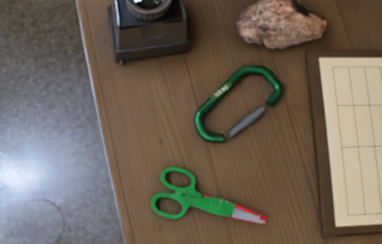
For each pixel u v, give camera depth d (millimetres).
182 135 744
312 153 747
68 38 1724
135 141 739
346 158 734
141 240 705
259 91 766
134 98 754
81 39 1726
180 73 767
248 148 744
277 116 758
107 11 773
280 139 750
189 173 722
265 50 783
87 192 1601
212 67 772
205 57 775
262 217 710
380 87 764
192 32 784
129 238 705
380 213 717
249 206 724
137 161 732
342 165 732
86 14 784
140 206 716
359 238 719
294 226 719
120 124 744
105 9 787
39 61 1700
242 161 739
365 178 728
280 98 765
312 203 729
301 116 760
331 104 754
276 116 758
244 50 781
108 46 772
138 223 711
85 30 777
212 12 794
